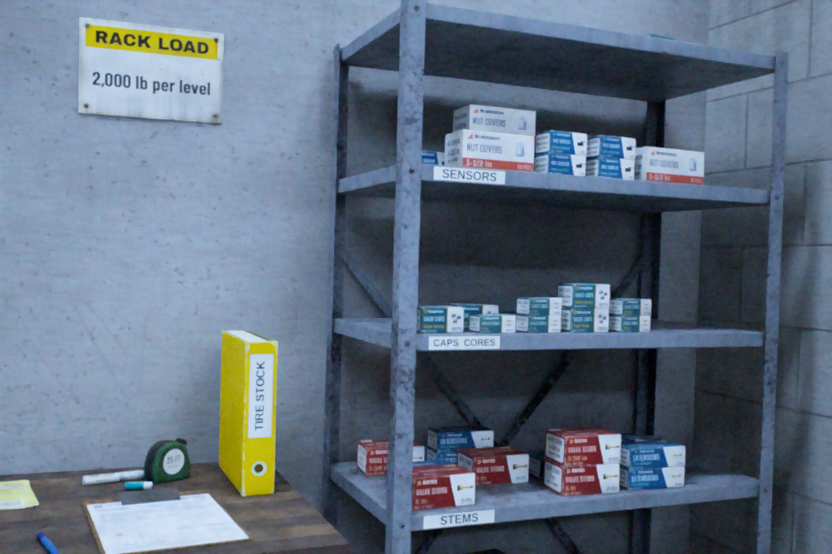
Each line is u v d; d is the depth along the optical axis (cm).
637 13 235.3
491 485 186.1
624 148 181.7
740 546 229.0
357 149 205.8
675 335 184.9
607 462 182.0
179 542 135.7
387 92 208.3
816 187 208.2
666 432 243.4
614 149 180.6
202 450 193.9
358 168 206.0
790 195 215.6
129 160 186.1
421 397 214.1
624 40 177.6
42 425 181.0
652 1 237.1
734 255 233.0
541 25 170.0
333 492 203.3
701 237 245.1
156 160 188.2
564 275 228.9
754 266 226.3
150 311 188.7
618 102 233.8
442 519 164.9
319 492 204.7
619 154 181.2
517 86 221.8
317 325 203.3
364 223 207.0
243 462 164.4
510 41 175.1
